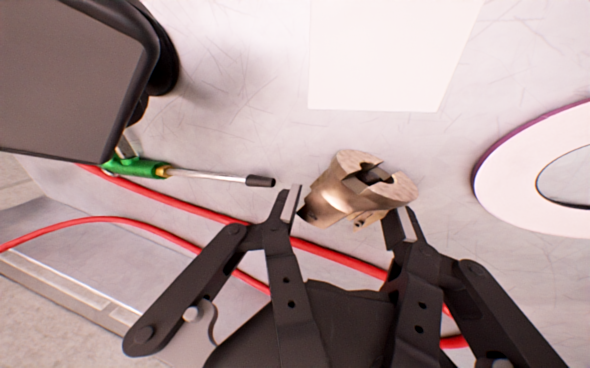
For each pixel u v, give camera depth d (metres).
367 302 0.074
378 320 0.069
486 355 0.073
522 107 0.093
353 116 0.120
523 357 0.062
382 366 0.058
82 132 0.105
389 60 0.097
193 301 0.070
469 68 0.091
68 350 0.236
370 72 0.103
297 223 0.197
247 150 0.162
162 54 0.126
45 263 0.292
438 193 0.132
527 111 0.093
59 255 0.305
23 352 0.227
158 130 0.181
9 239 0.310
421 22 0.086
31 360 0.224
